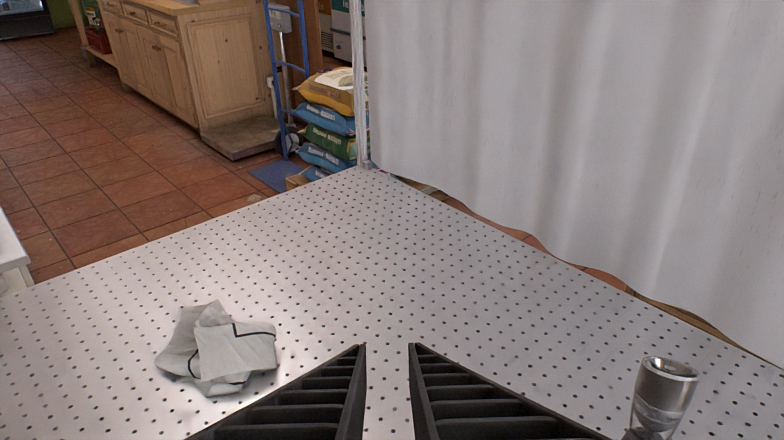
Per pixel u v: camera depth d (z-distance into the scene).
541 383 0.787
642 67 0.829
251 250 1.092
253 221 1.182
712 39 0.737
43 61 5.633
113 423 0.736
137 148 3.700
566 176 0.977
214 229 1.155
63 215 2.941
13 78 5.120
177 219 2.893
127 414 0.749
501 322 0.899
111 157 3.578
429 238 1.117
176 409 0.755
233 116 3.870
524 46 0.965
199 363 0.790
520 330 0.882
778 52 0.697
